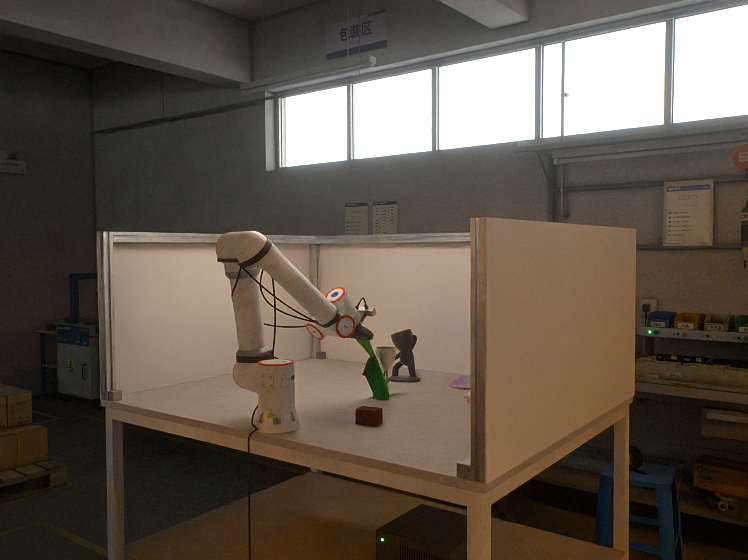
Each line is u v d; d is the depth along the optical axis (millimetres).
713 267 3553
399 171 4734
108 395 2602
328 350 3567
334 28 5034
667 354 3657
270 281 3345
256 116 5580
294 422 2152
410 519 2562
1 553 3196
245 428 2178
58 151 6776
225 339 3122
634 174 3774
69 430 5363
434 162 4558
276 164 5624
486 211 4336
